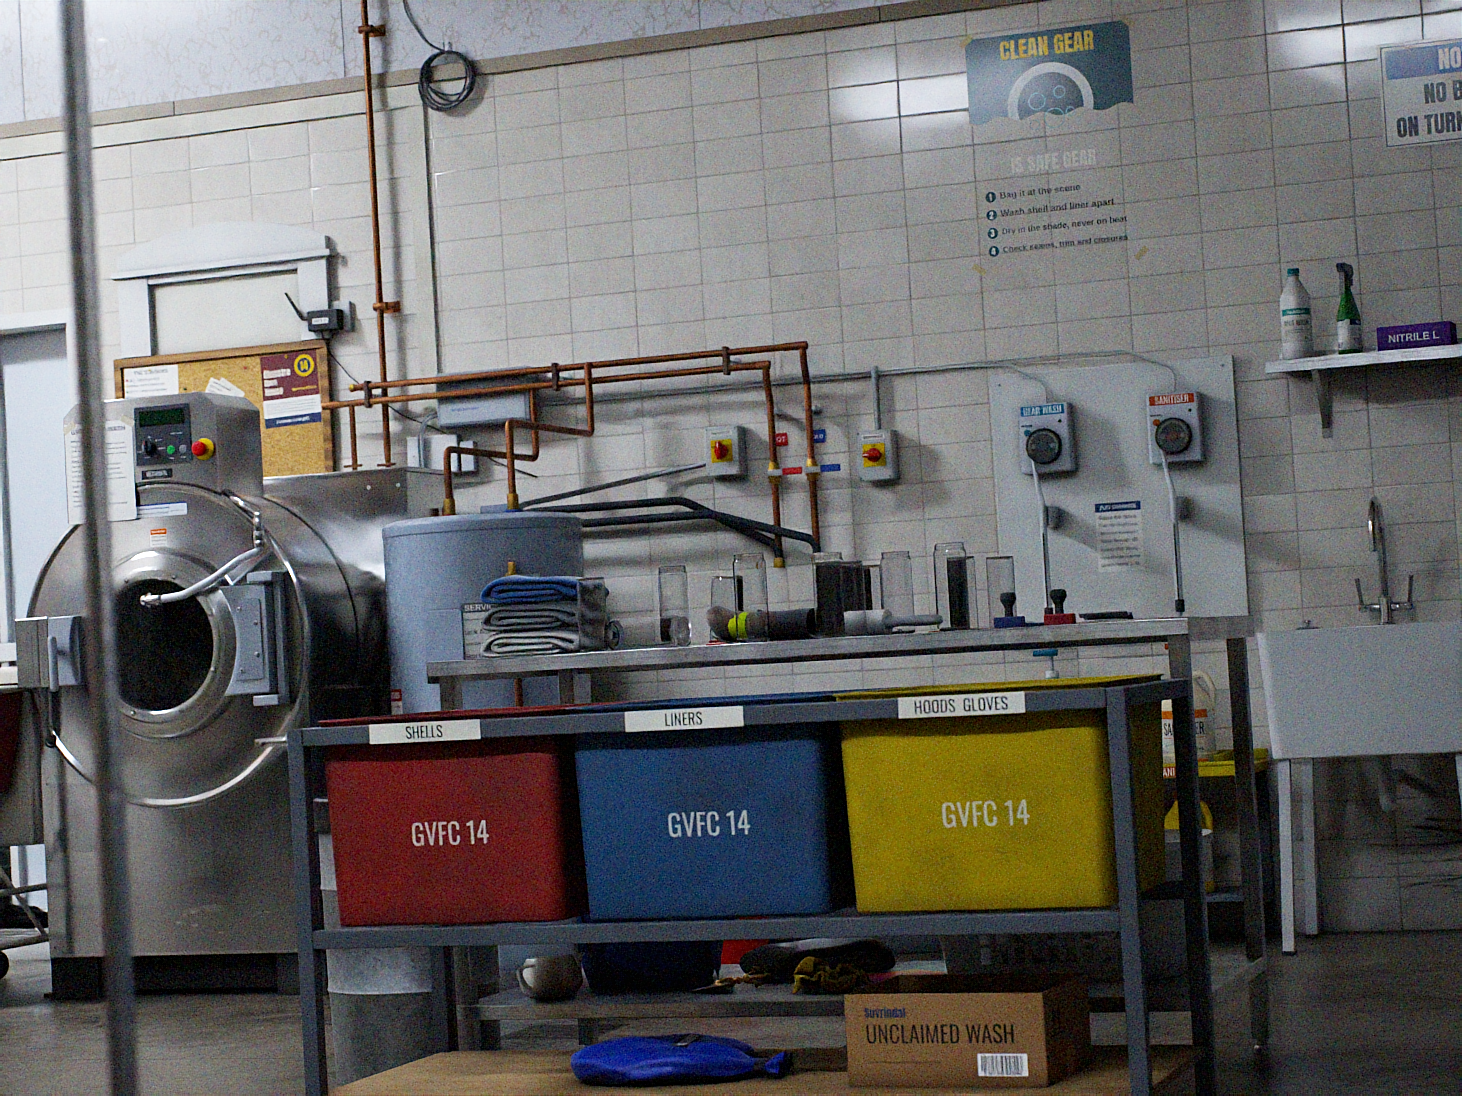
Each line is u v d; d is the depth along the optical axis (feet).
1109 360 27.803
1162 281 27.641
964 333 28.294
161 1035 24.142
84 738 27.340
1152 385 27.598
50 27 31.873
